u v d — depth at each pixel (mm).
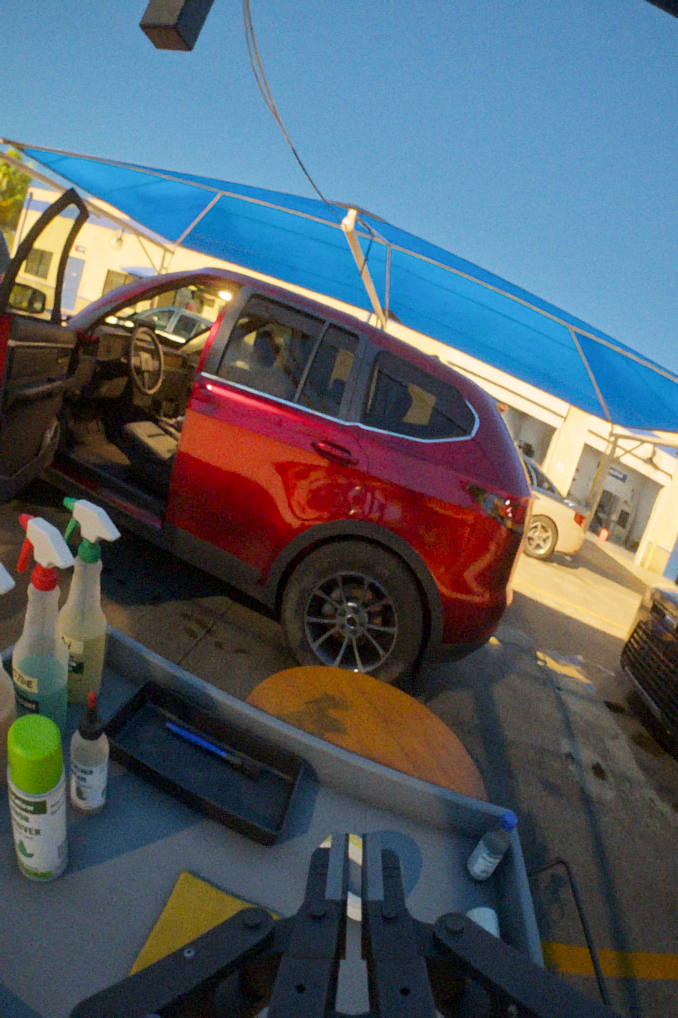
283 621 2171
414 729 1384
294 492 2075
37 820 343
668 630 2863
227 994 85
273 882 512
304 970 76
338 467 2039
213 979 75
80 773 453
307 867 554
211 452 2099
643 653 3047
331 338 3319
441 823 703
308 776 718
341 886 113
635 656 3184
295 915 104
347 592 2231
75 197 1276
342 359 14039
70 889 376
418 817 706
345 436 2041
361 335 2178
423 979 74
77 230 1527
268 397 2089
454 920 96
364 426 2066
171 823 528
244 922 93
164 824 521
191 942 84
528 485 2217
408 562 2042
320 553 2096
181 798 559
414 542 2034
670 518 13453
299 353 3122
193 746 671
